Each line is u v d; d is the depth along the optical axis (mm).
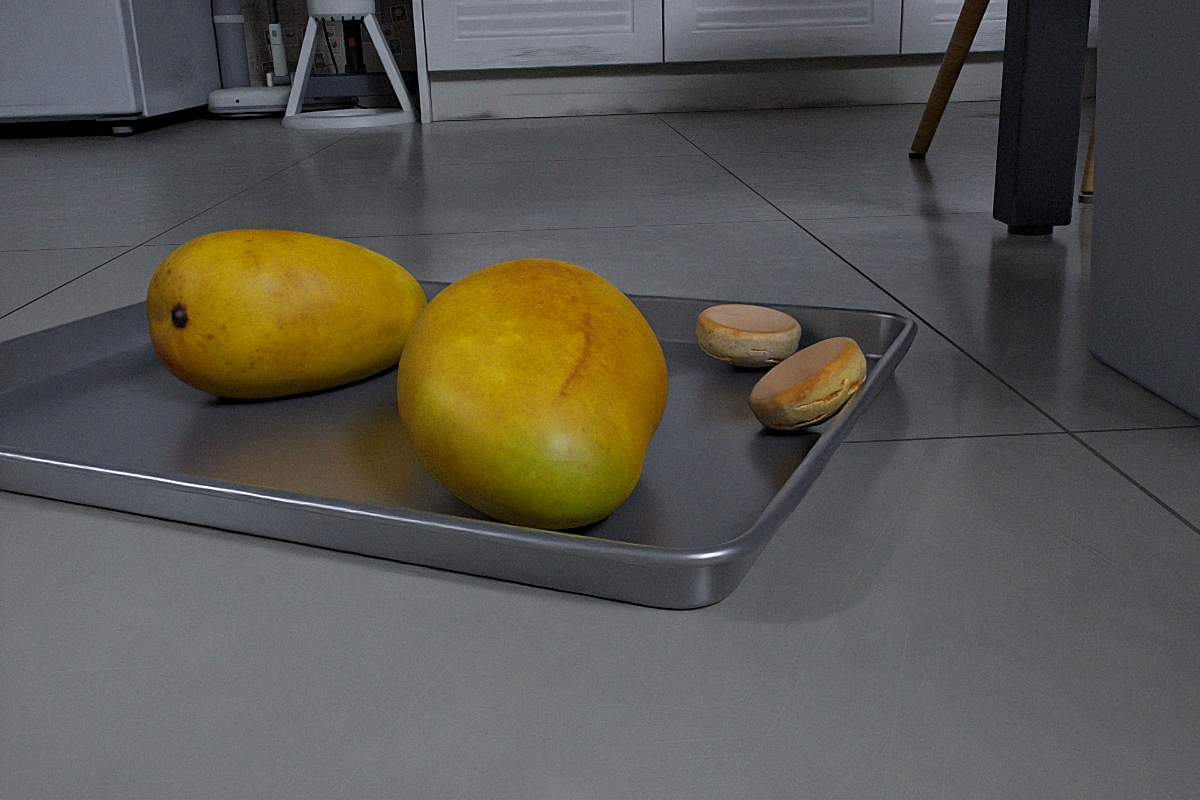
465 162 1659
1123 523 414
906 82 2489
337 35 2914
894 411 541
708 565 346
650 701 315
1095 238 590
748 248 948
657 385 451
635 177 1425
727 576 361
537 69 2451
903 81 2488
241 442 527
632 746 295
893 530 415
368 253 594
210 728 309
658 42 2396
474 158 1708
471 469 401
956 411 538
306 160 1763
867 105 2502
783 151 1658
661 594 360
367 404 576
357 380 617
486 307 434
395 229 1102
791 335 595
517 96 2465
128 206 1324
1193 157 493
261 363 553
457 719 309
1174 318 520
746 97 2485
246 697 323
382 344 586
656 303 673
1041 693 312
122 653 349
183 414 570
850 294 776
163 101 2462
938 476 462
